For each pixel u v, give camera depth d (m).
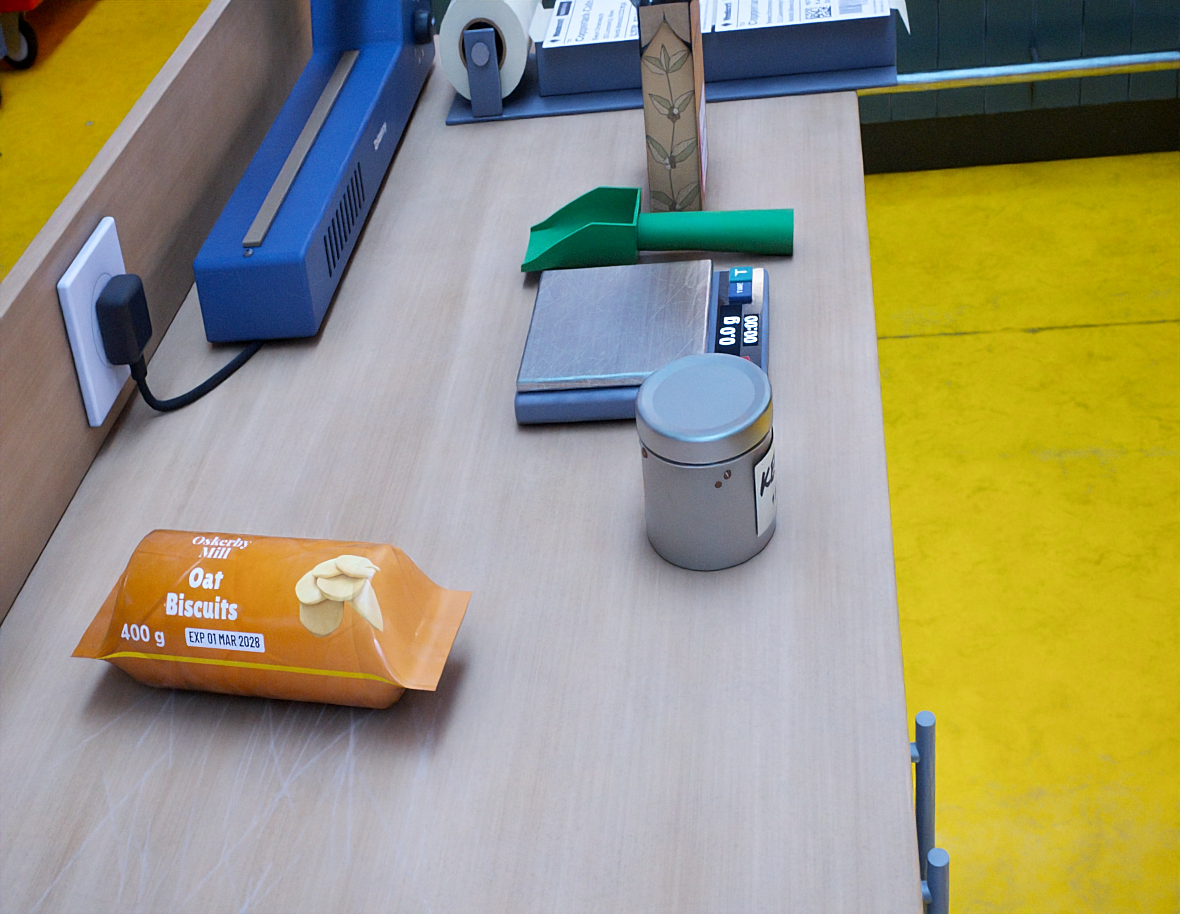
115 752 0.840
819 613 0.848
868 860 0.716
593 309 1.064
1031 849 1.988
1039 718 2.156
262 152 1.257
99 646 0.855
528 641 0.863
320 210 1.162
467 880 0.739
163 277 1.185
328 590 0.805
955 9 3.258
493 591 0.900
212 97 1.292
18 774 0.837
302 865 0.761
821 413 0.990
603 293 1.079
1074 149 3.361
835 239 1.157
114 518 1.009
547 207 1.261
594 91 1.410
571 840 0.749
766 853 0.727
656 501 0.888
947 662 2.263
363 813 0.781
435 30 3.424
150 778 0.821
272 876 0.758
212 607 0.821
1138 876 1.934
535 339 1.045
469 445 1.017
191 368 1.142
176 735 0.844
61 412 1.020
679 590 0.878
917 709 2.200
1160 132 3.322
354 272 1.221
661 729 0.797
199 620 0.824
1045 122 3.346
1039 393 2.736
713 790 0.761
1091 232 3.129
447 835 0.762
